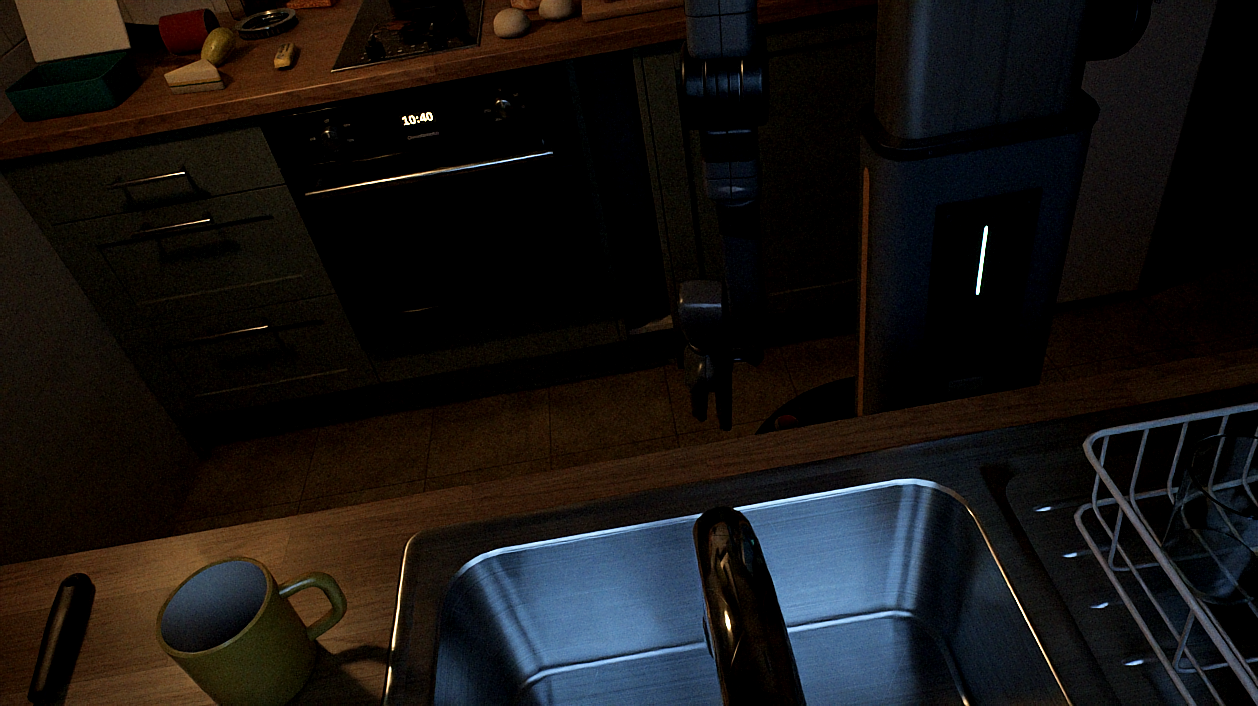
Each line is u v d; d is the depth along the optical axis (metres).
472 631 0.743
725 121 1.017
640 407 2.155
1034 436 0.741
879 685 0.771
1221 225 2.382
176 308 1.930
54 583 0.773
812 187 1.913
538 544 0.730
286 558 0.757
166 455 2.086
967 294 1.039
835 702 0.765
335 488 2.088
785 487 0.737
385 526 0.770
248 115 1.651
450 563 0.725
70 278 1.849
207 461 2.226
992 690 0.696
